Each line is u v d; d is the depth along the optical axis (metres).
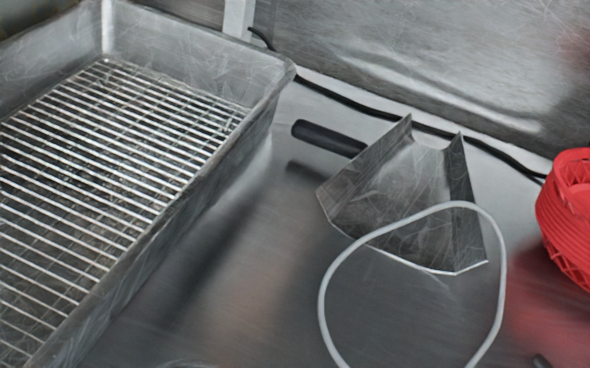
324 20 0.903
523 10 0.790
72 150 0.676
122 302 0.507
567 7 0.769
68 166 0.655
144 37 0.813
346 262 0.616
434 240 0.661
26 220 0.584
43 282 0.531
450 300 0.601
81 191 0.603
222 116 0.781
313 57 0.939
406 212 0.693
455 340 0.562
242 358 0.508
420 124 0.842
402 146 0.784
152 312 0.528
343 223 0.651
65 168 0.651
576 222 0.611
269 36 0.949
